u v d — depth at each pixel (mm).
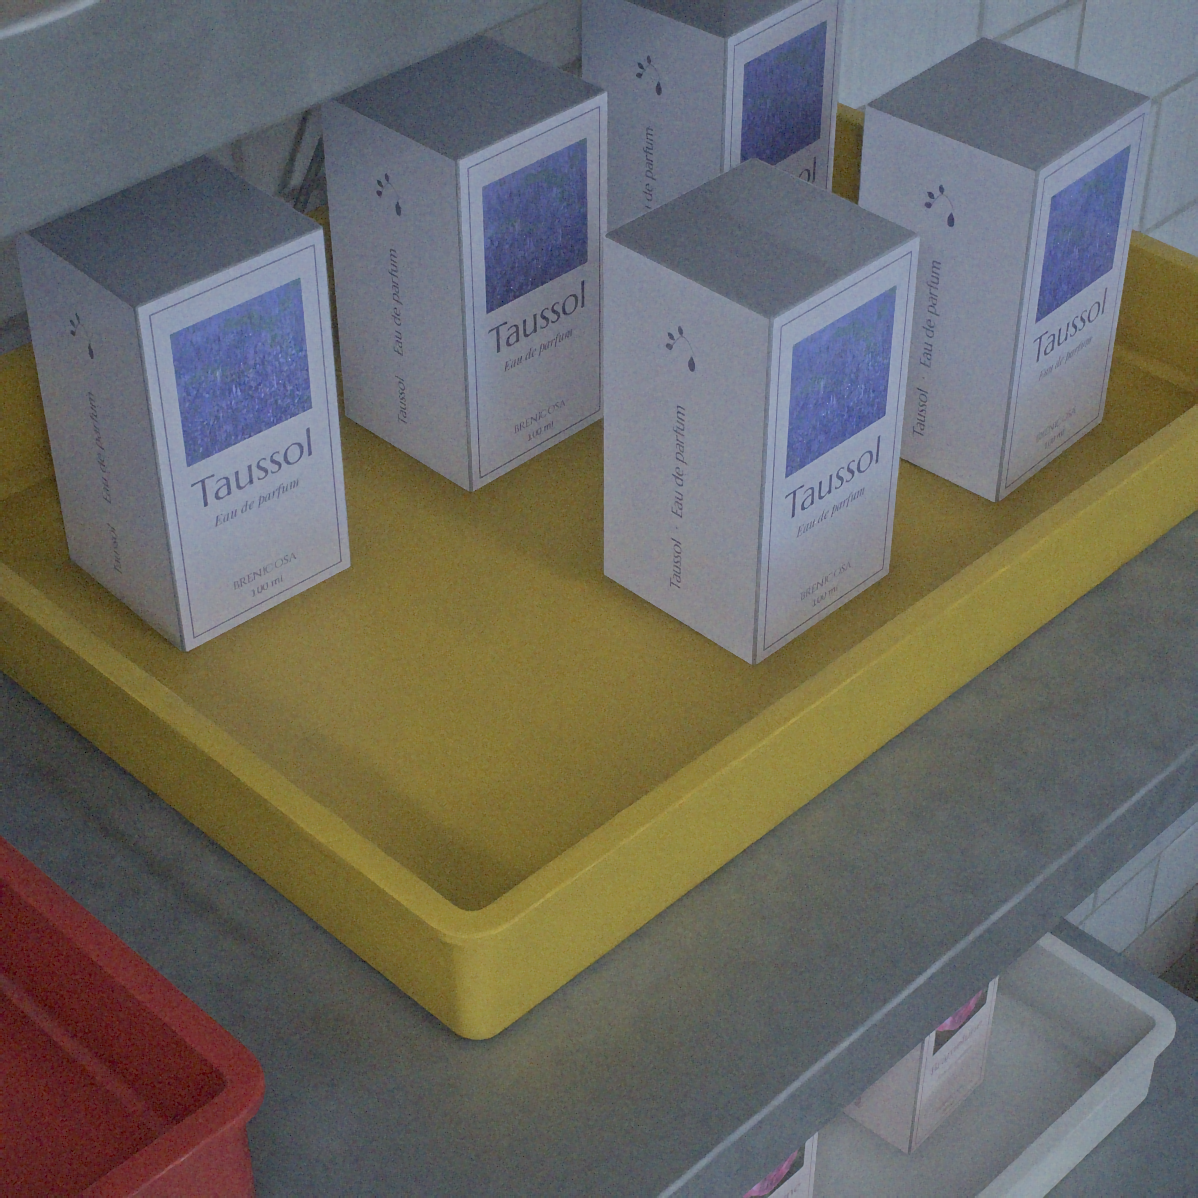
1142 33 1443
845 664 687
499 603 782
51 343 735
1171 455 773
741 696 746
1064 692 754
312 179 969
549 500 825
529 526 814
